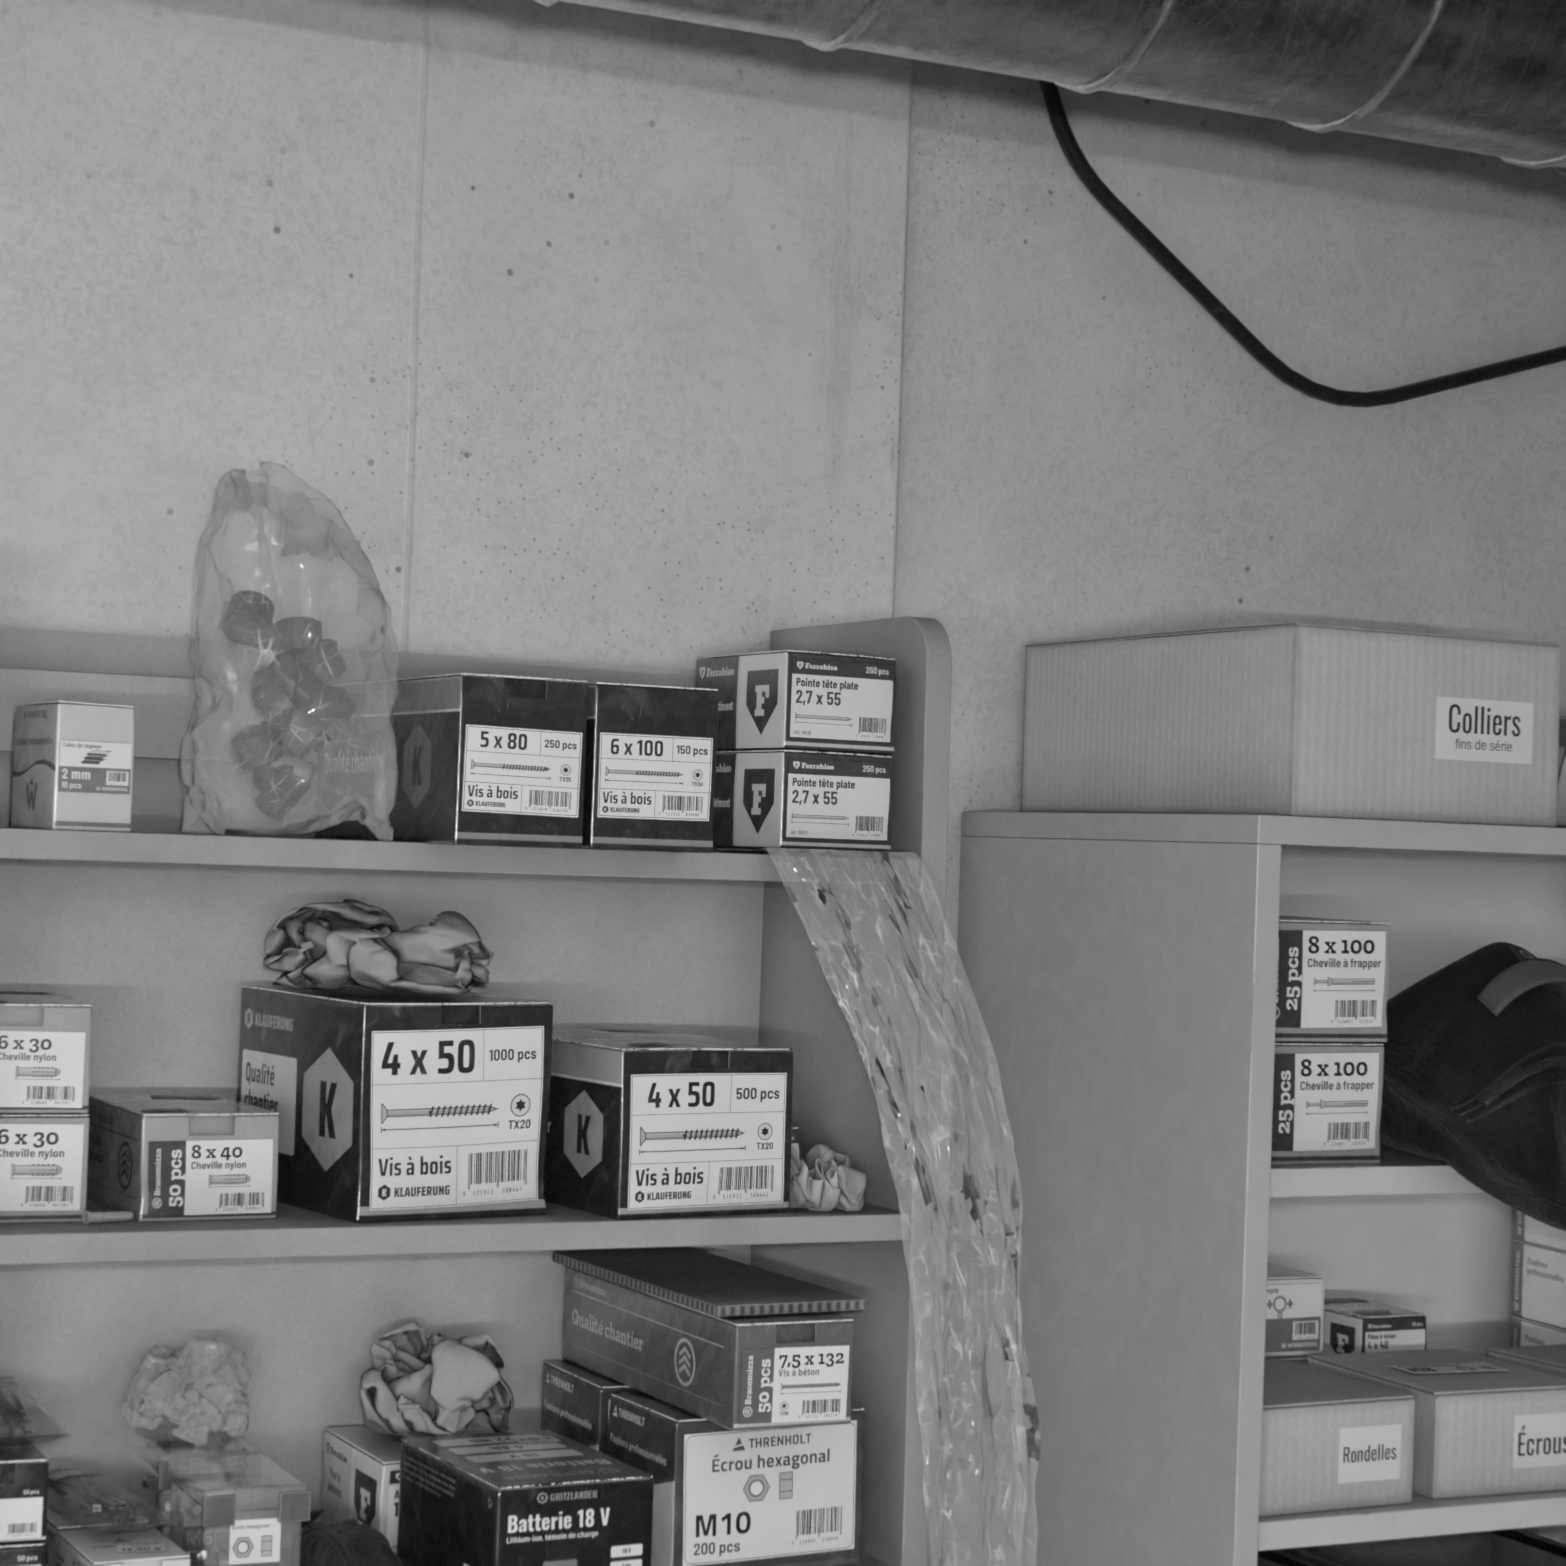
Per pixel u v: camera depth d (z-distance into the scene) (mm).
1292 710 1896
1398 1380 2009
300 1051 1764
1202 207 2298
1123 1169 1989
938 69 2198
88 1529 1687
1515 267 2430
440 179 1947
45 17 1836
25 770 1658
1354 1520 1913
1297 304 2336
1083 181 2207
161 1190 1675
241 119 1890
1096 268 2257
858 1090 1904
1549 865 2435
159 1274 1859
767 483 2049
